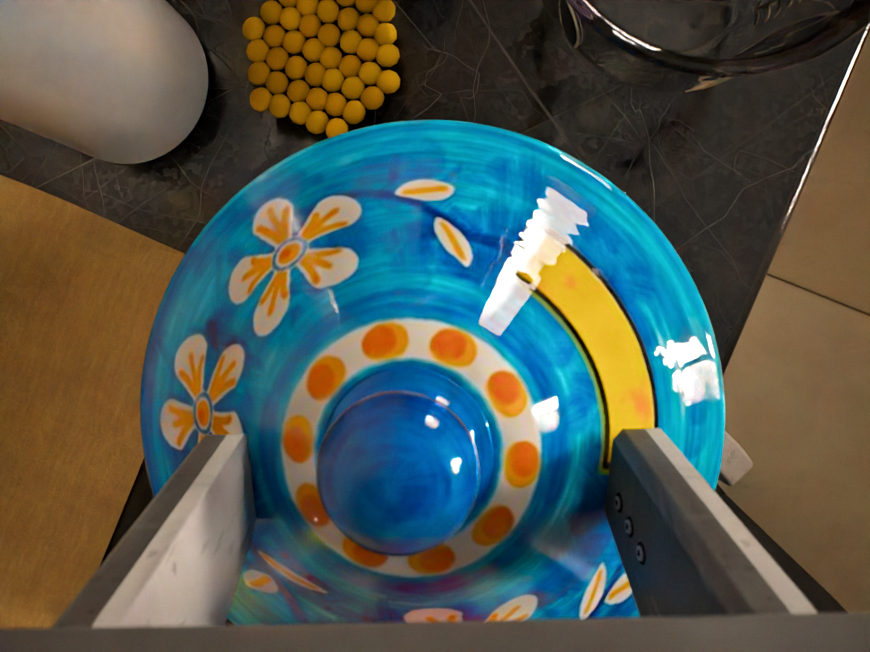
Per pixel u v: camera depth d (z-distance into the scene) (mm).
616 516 118
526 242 130
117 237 257
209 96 257
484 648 53
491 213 133
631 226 142
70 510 259
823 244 1076
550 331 119
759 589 75
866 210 1071
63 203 259
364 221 132
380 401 93
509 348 113
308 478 112
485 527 110
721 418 143
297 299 124
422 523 89
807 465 1087
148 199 260
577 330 124
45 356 262
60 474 260
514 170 140
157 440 149
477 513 110
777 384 1086
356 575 116
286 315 123
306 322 119
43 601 259
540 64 250
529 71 250
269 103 238
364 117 254
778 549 926
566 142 250
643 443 113
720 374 144
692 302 142
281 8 238
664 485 99
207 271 145
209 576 99
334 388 111
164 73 216
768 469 1091
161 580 81
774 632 55
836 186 1072
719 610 76
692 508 92
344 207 136
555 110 250
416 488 87
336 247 129
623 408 127
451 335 111
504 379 110
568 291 127
